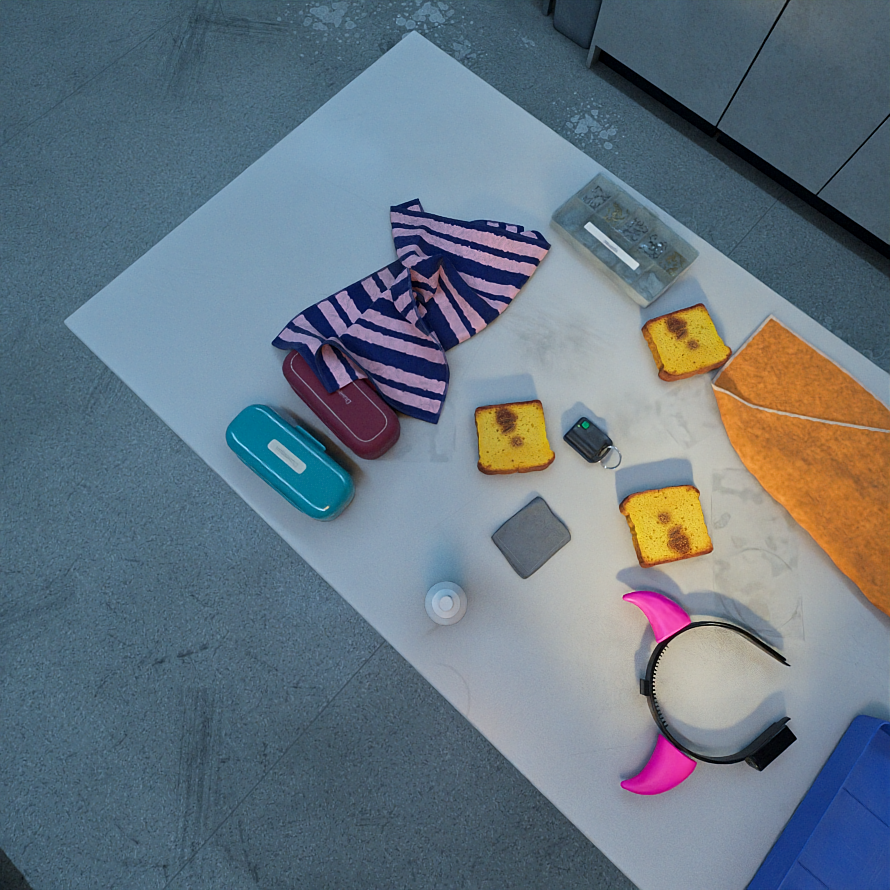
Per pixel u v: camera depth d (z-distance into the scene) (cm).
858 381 72.0
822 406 71.1
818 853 58.2
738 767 60.8
